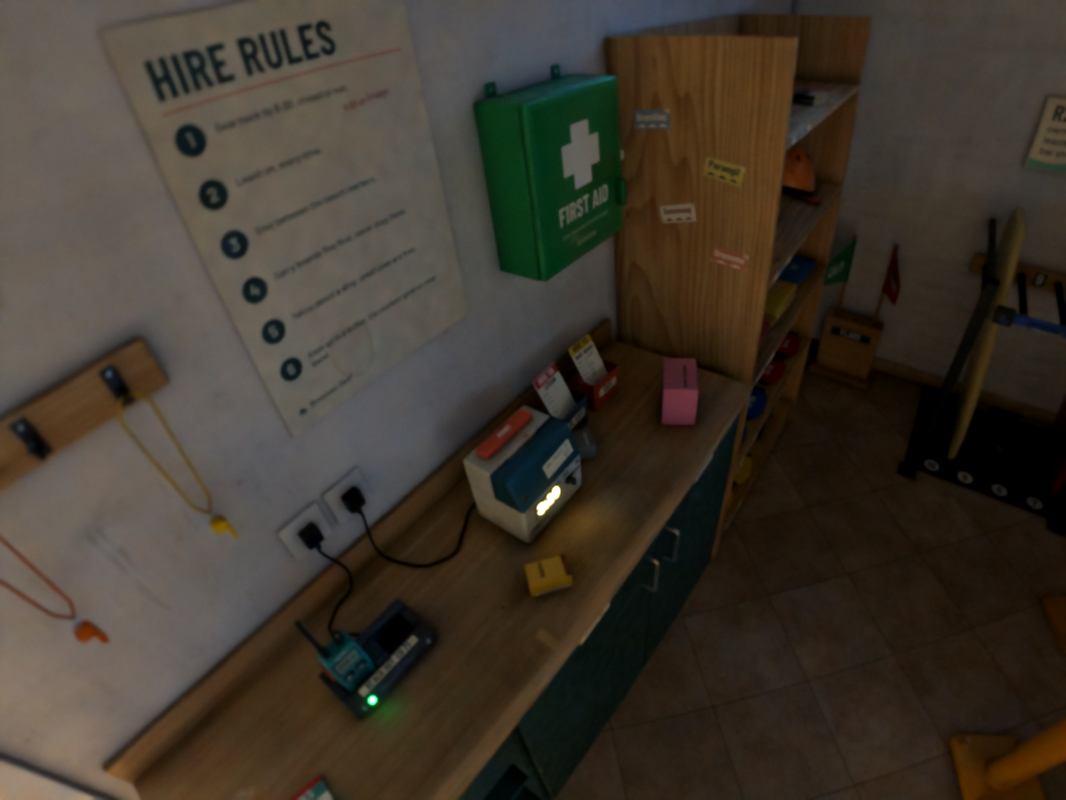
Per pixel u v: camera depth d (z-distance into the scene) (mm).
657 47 1038
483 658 876
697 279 1324
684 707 1552
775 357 2024
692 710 1541
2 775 564
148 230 561
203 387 681
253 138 617
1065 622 1489
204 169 584
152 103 513
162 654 738
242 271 669
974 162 1872
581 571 990
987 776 1214
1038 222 1829
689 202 1213
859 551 1880
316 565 953
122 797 738
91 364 551
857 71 1472
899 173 2087
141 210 548
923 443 1995
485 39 852
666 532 1165
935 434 2257
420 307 952
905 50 1809
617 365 1327
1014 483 1979
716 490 1464
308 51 628
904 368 2559
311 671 878
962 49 1685
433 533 1096
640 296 1473
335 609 968
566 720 1081
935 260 2185
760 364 1496
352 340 856
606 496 1123
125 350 569
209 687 810
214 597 790
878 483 2108
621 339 1614
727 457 1432
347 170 741
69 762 651
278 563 879
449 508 1144
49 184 466
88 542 607
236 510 781
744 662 1634
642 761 1445
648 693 1602
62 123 457
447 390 1093
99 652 654
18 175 442
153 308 595
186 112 544
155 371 606
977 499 1962
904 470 2120
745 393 1319
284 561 888
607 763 1453
